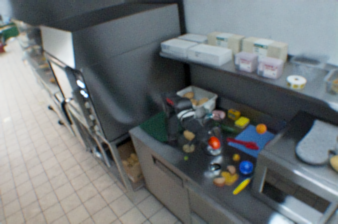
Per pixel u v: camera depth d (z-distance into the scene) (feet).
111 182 7.877
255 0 3.854
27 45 17.657
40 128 11.568
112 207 6.968
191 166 4.258
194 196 4.342
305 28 3.409
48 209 7.100
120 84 4.994
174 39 5.177
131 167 6.589
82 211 6.936
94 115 5.045
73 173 8.462
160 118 5.742
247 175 3.883
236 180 3.829
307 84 3.118
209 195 3.739
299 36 3.556
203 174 4.053
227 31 4.697
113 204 7.064
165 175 5.006
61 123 11.434
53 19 6.087
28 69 21.406
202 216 4.534
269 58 3.415
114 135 5.434
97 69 4.491
